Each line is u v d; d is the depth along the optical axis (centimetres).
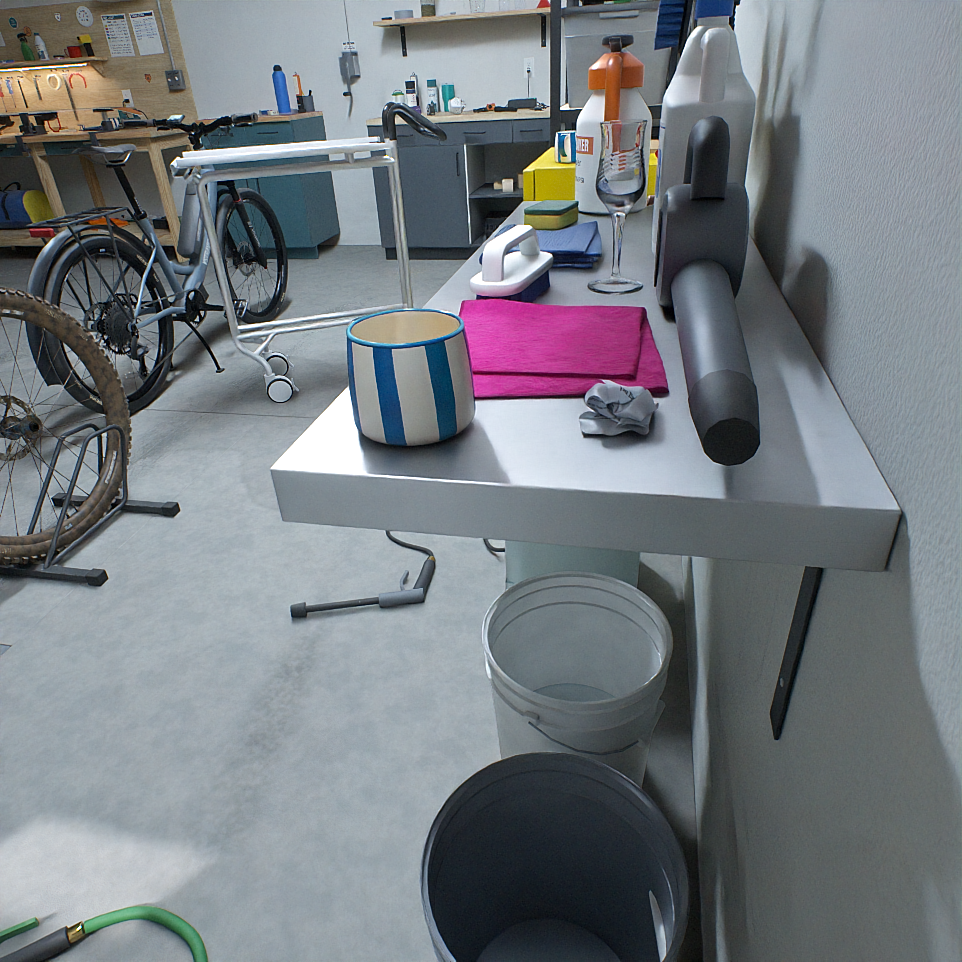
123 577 187.0
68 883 114.9
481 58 464.2
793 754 59.7
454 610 168.5
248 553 193.6
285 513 49.3
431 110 443.2
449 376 47.1
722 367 44.2
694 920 105.0
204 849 118.8
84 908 111.3
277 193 484.7
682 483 43.0
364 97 492.3
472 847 91.3
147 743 138.8
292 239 499.7
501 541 192.2
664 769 127.6
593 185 119.4
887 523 39.8
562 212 111.1
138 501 215.5
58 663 159.8
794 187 75.0
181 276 486.6
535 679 130.7
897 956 36.6
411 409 47.0
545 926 104.9
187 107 520.4
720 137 63.7
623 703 98.4
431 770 130.0
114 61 514.6
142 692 150.7
